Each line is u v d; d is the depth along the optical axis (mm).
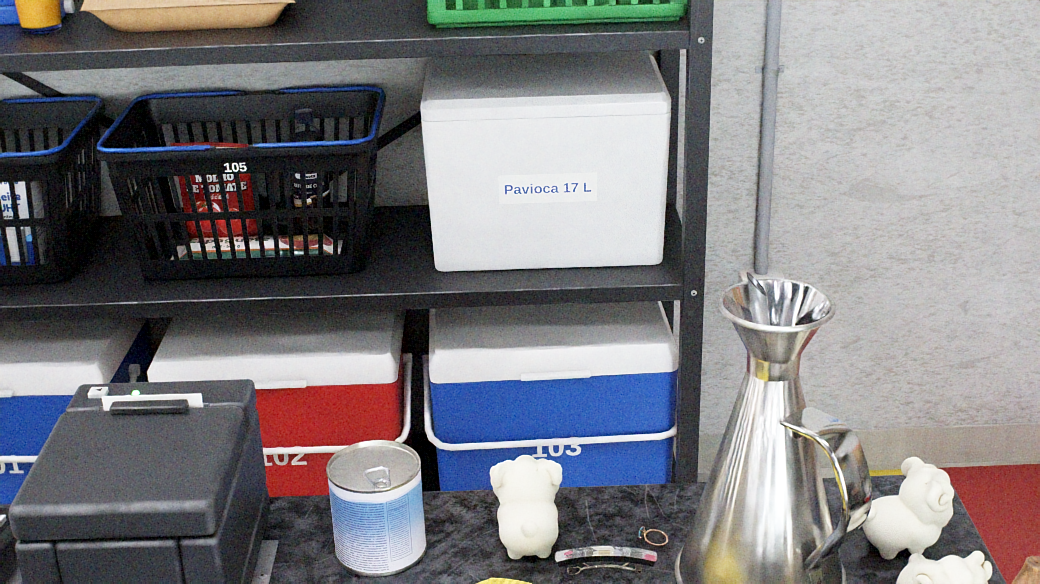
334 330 2409
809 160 2551
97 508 932
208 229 2388
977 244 2631
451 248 2259
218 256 2257
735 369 2738
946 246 2632
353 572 1076
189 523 936
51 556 947
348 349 2342
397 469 1070
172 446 1000
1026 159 2558
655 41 2041
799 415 967
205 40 2061
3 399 2327
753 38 2449
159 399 1056
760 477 980
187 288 2251
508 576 1068
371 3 2250
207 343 2376
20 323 2469
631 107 2155
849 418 2793
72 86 2460
